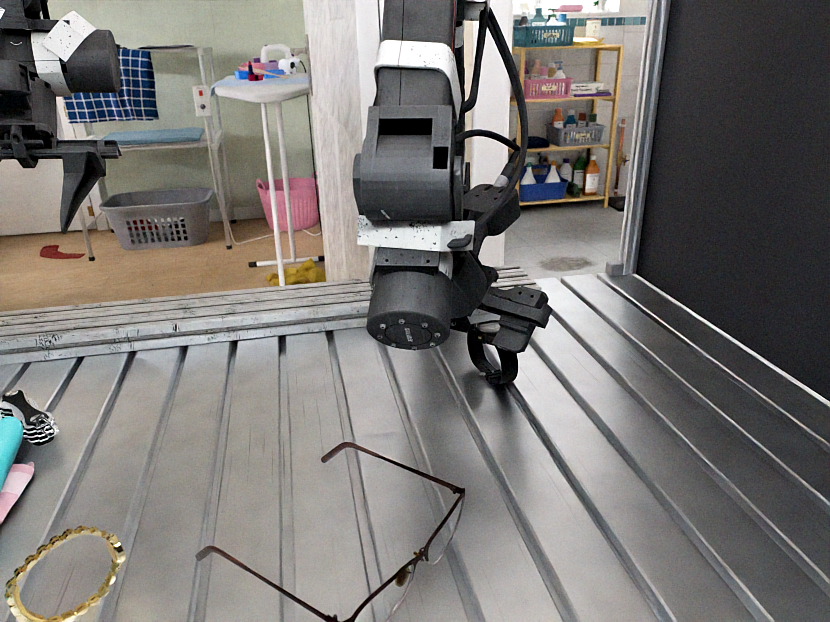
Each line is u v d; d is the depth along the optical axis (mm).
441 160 469
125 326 716
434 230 448
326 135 1719
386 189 421
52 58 622
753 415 578
